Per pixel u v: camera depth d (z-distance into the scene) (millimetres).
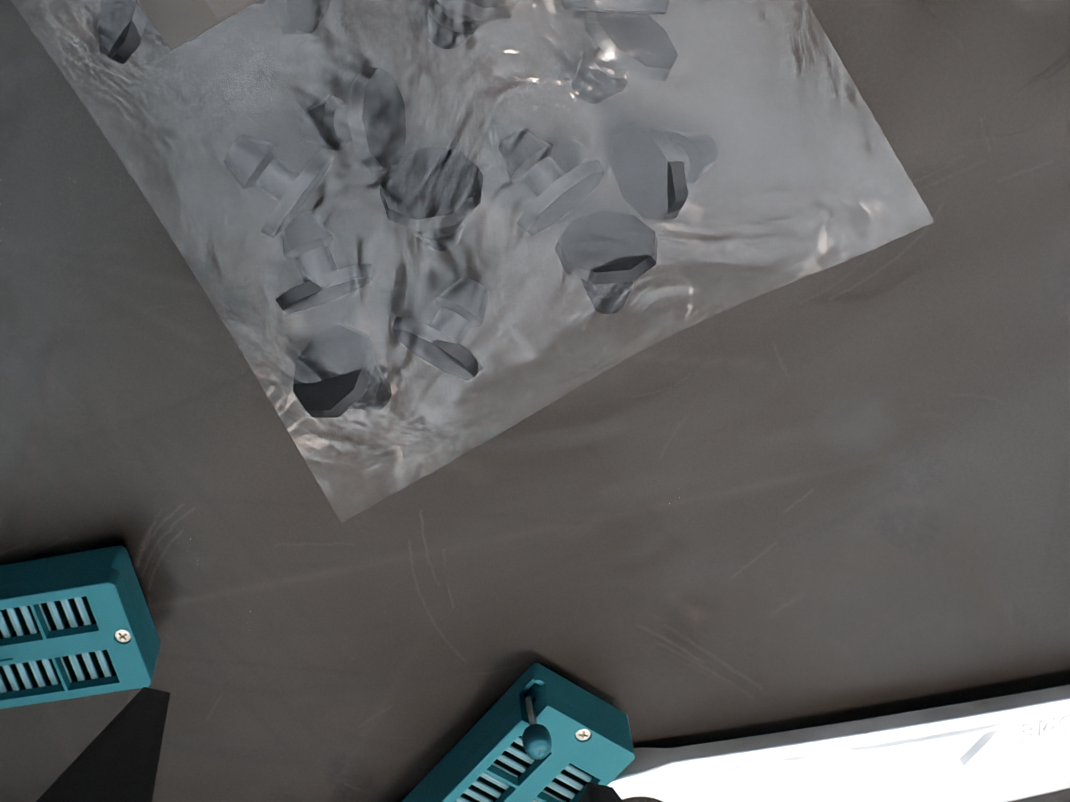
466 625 275
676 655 281
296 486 260
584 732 268
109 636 252
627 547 269
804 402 258
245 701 280
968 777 288
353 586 270
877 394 258
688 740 290
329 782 290
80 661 259
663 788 283
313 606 271
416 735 286
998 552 274
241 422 253
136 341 245
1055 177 241
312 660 277
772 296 248
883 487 266
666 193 220
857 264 246
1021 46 230
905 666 285
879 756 285
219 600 269
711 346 252
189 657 275
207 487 259
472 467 260
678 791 284
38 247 237
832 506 268
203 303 243
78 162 231
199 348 247
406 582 270
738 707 287
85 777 72
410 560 268
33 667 257
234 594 269
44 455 254
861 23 228
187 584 268
